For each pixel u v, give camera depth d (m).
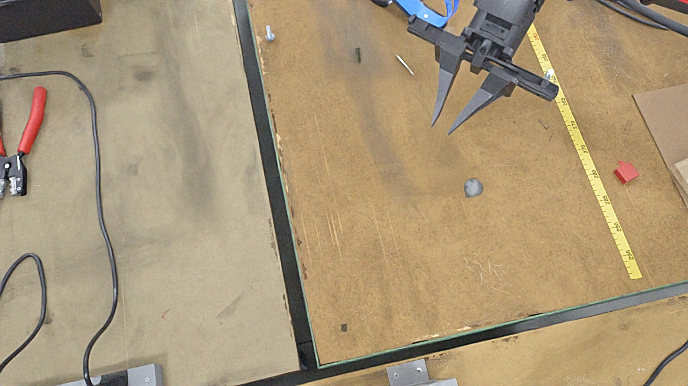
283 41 1.030
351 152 0.944
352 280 0.862
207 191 0.919
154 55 1.020
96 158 0.935
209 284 0.861
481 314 0.841
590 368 0.811
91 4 0.991
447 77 0.548
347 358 0.818
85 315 0.844
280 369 0.813
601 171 0.927
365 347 0.824
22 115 0.975
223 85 0.995
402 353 1.664
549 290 0.854
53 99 0.987
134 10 1.059
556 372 0.809
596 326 0.833
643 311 0.841
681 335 0.827
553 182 0.920
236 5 2.153
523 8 0.455
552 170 0.928
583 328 0.832
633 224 0.892
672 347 0.821
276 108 0.977
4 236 0.892
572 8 1.053
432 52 1.018
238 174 0.930
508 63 0.546
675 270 0.864
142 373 0.780
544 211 0.902
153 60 1.016
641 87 0.987
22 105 0.983
